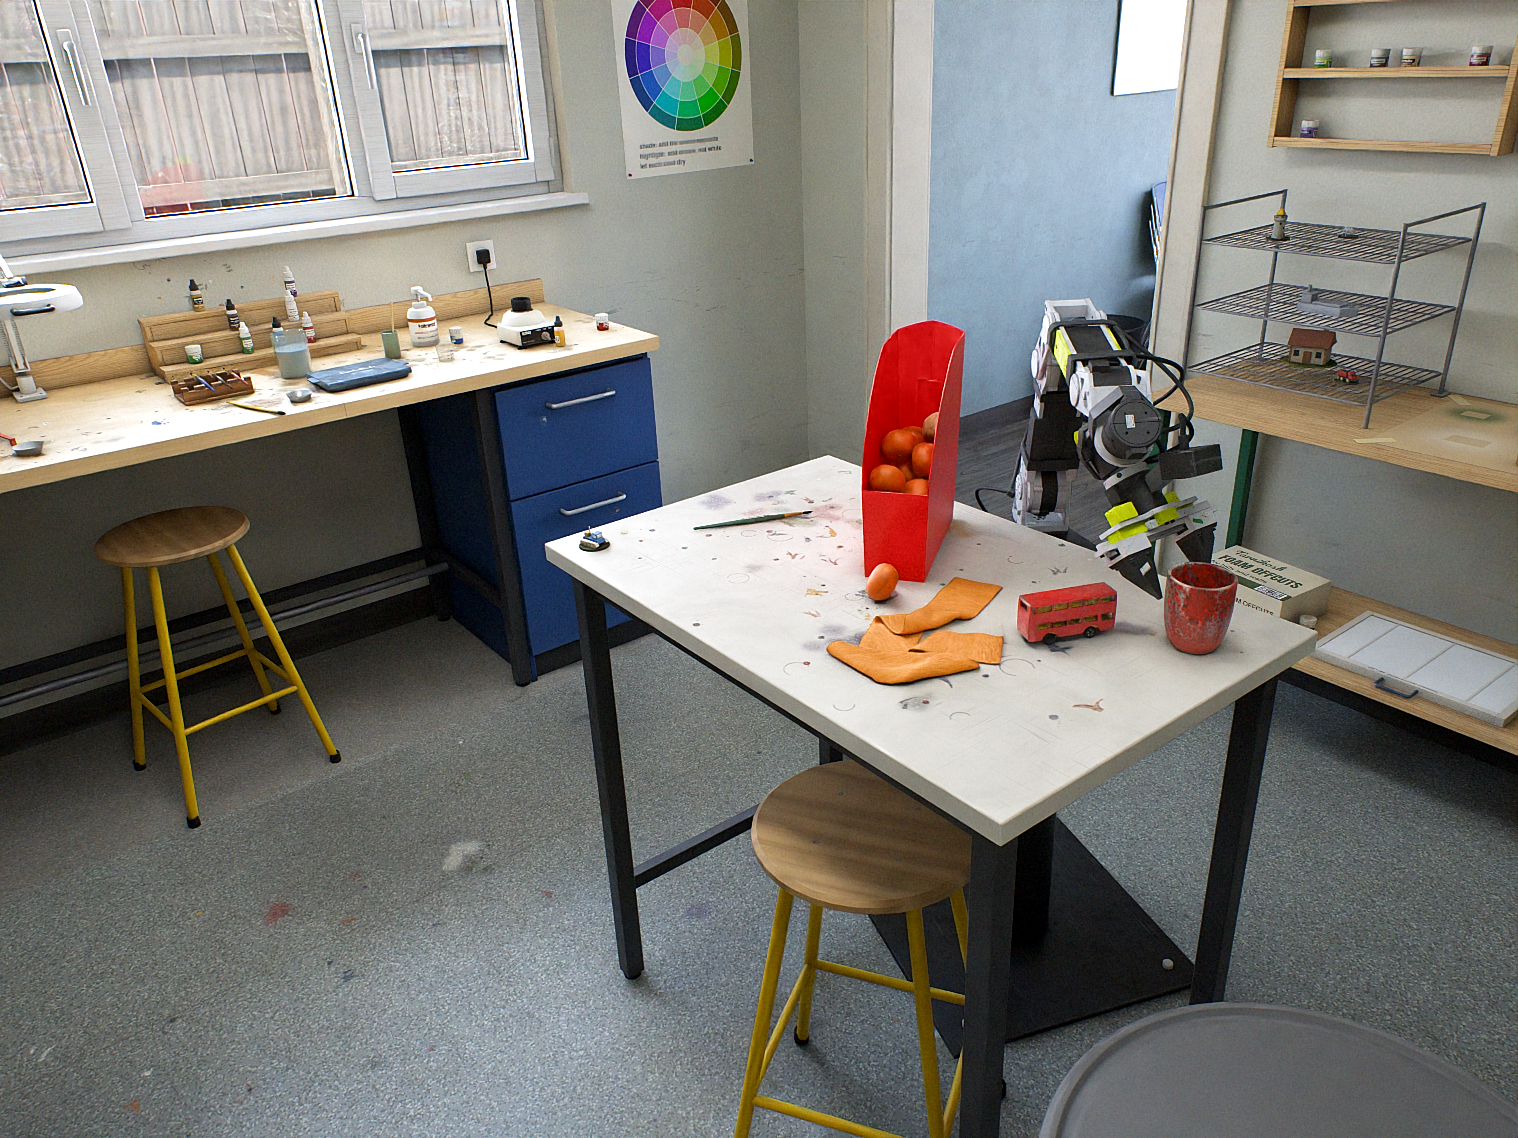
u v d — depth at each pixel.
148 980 2.245
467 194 3.338
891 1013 2.090
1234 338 2.900
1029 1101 1.911
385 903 2.414
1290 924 2.256
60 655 2.943
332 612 3.427
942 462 1.664
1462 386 2.517
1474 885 2.338
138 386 2.790
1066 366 1.549
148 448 2.379
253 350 2.903
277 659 3.364
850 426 4.179
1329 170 2.603
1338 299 2.670
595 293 3.634
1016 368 5.032
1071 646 1.459
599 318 3.125
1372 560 2.789
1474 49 2.278
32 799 2.810
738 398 4.124
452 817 2.671
